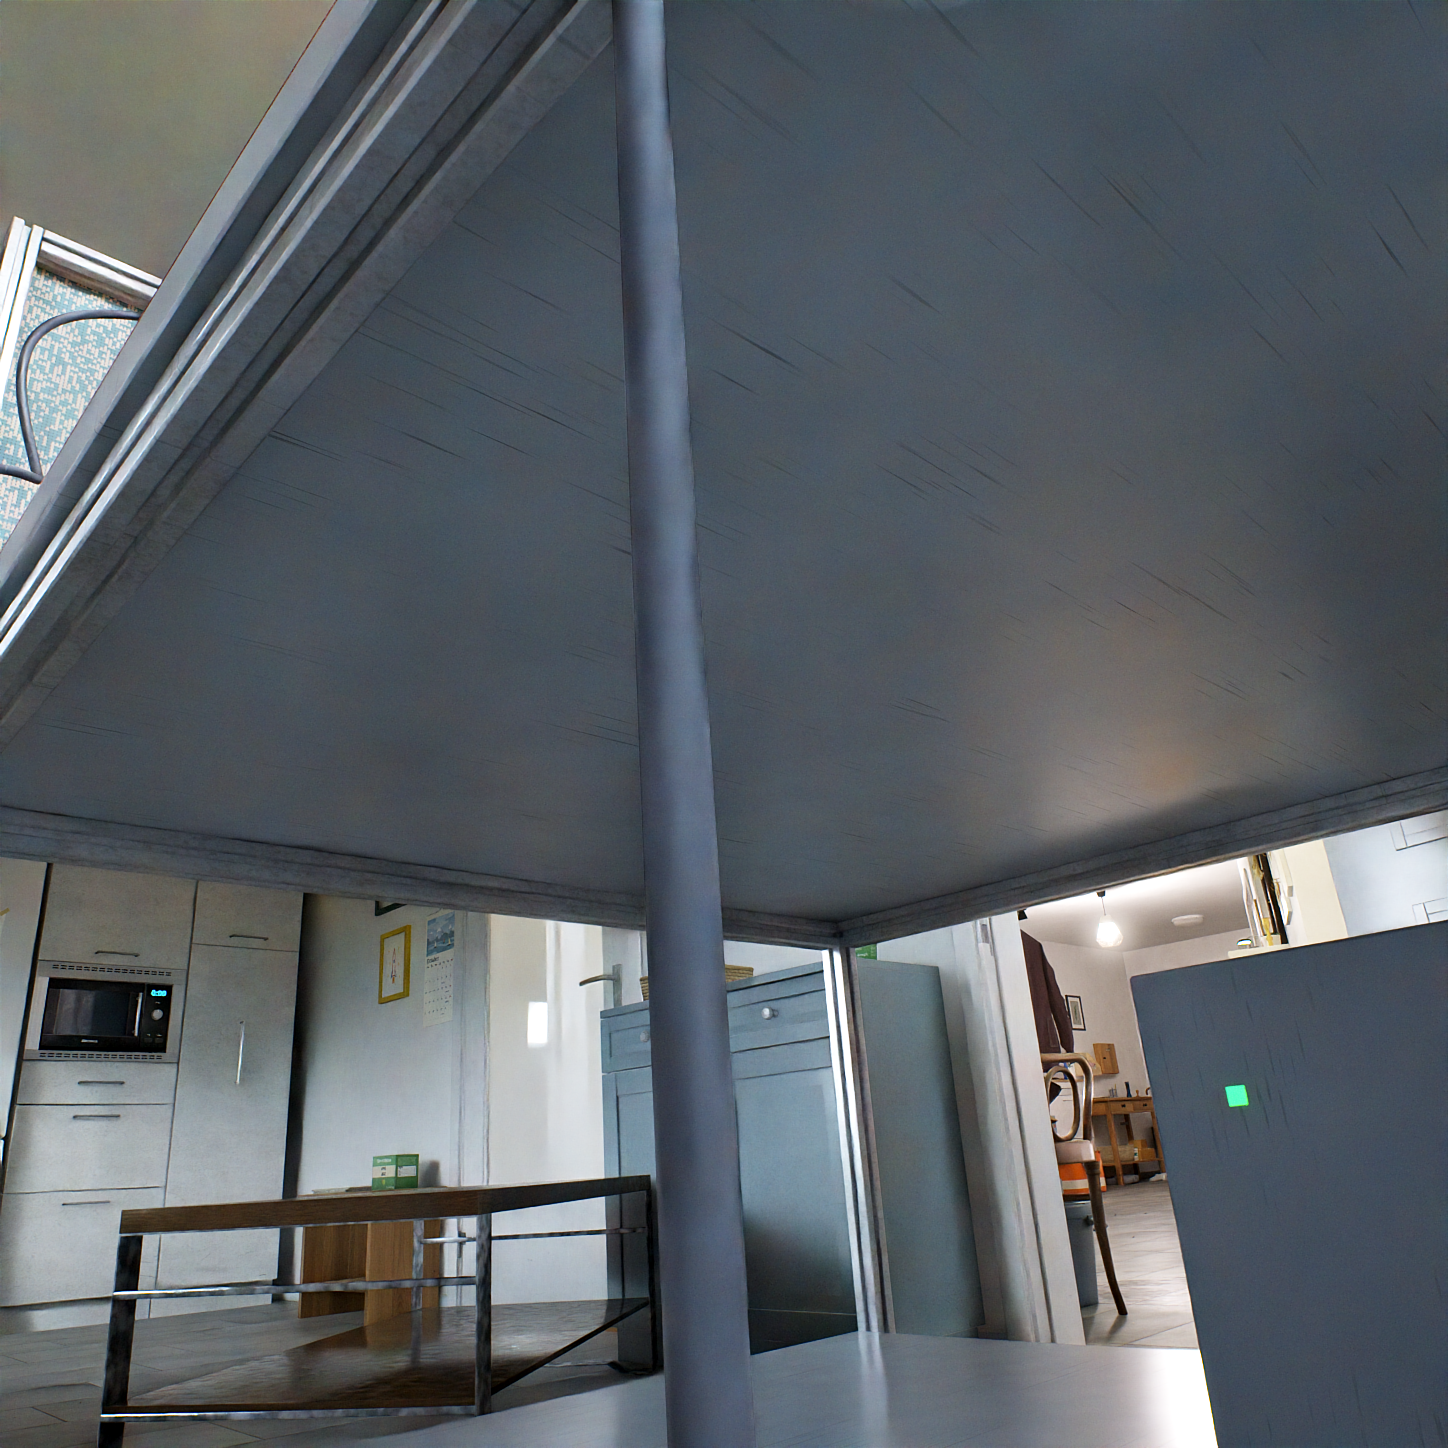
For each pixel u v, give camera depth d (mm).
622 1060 2991
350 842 1135
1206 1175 495
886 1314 1503
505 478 562
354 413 506
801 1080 2530
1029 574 693
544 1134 3786
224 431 461
